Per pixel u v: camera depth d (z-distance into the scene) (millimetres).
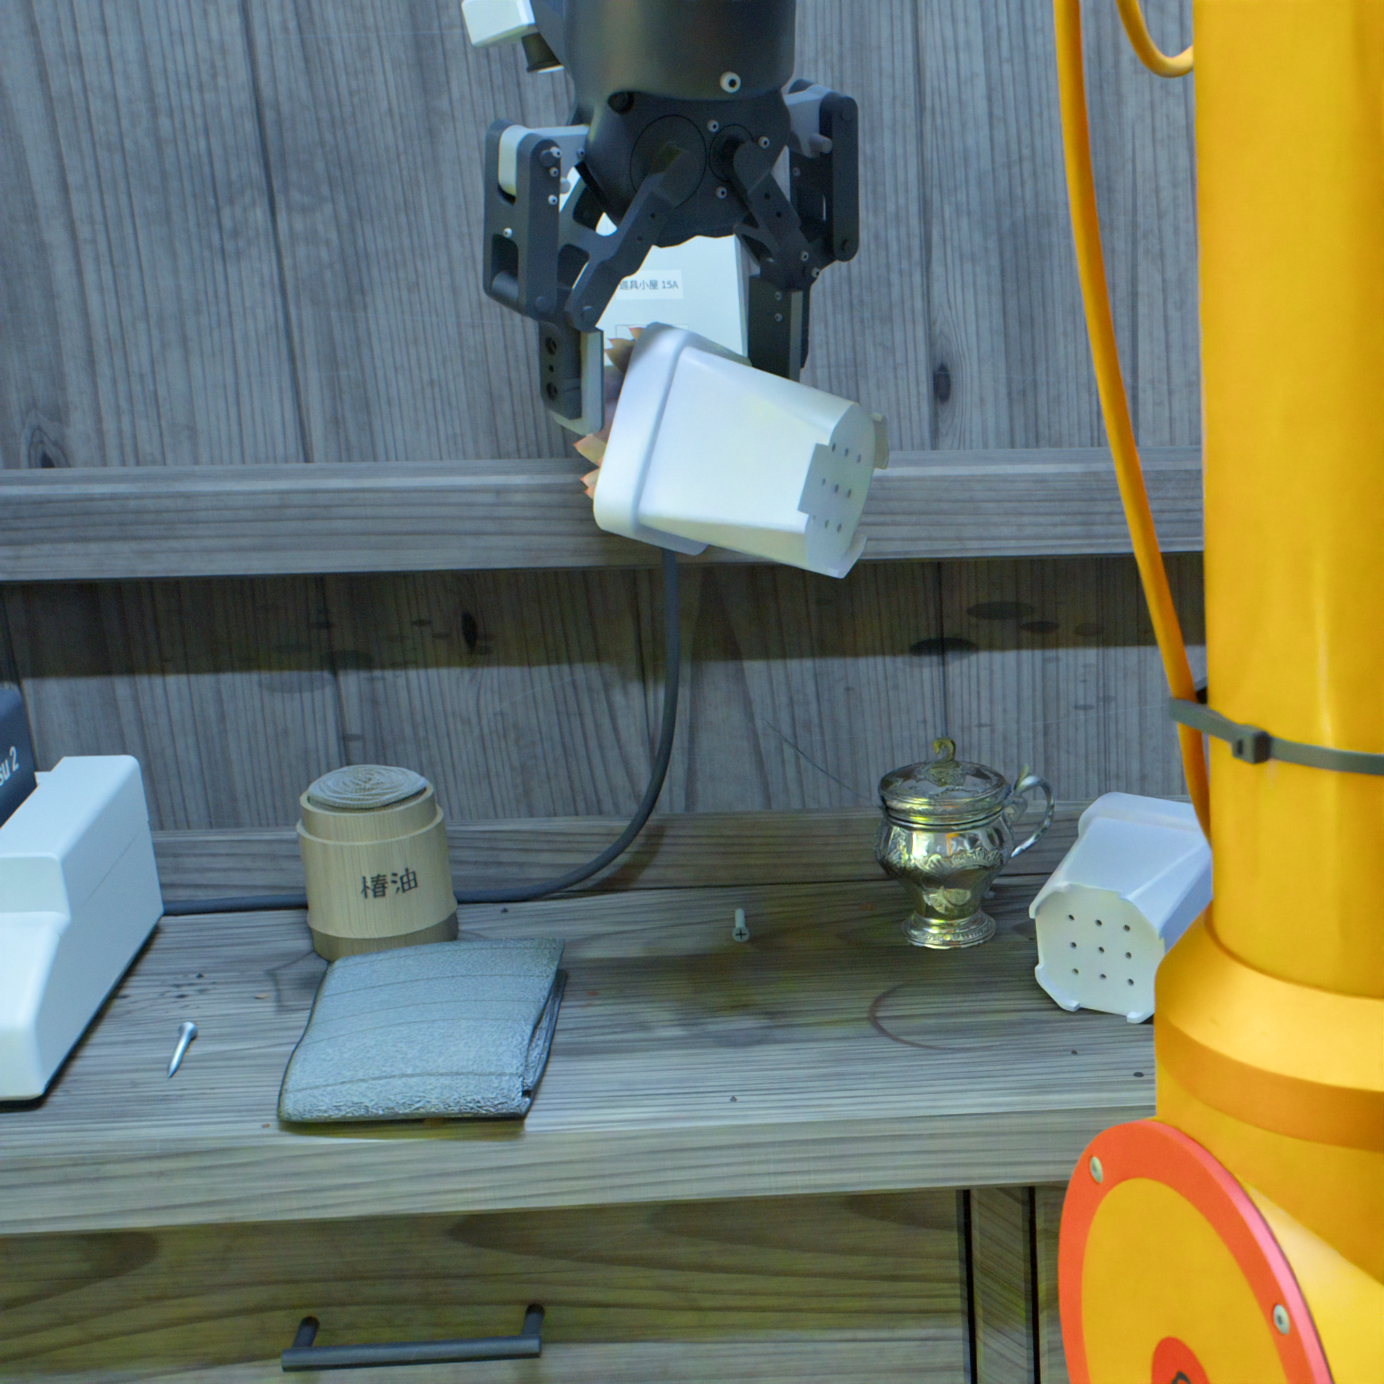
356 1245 1115
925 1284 1155
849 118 965
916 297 1284
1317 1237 505
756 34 890
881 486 1277
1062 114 474
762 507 950
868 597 1340
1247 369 470
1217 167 465
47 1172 1051
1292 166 450
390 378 1270
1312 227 451
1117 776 1392
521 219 889
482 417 1282
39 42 1194
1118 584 1351
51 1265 1103
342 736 1340
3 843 1104
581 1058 1123
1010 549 1297
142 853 1206
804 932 1246
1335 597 472
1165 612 507
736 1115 1080
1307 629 477
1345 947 496
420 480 1253
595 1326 1144
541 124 1233
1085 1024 1157
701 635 1338
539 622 1325
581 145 898
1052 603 1351
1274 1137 503
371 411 1275
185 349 1253
